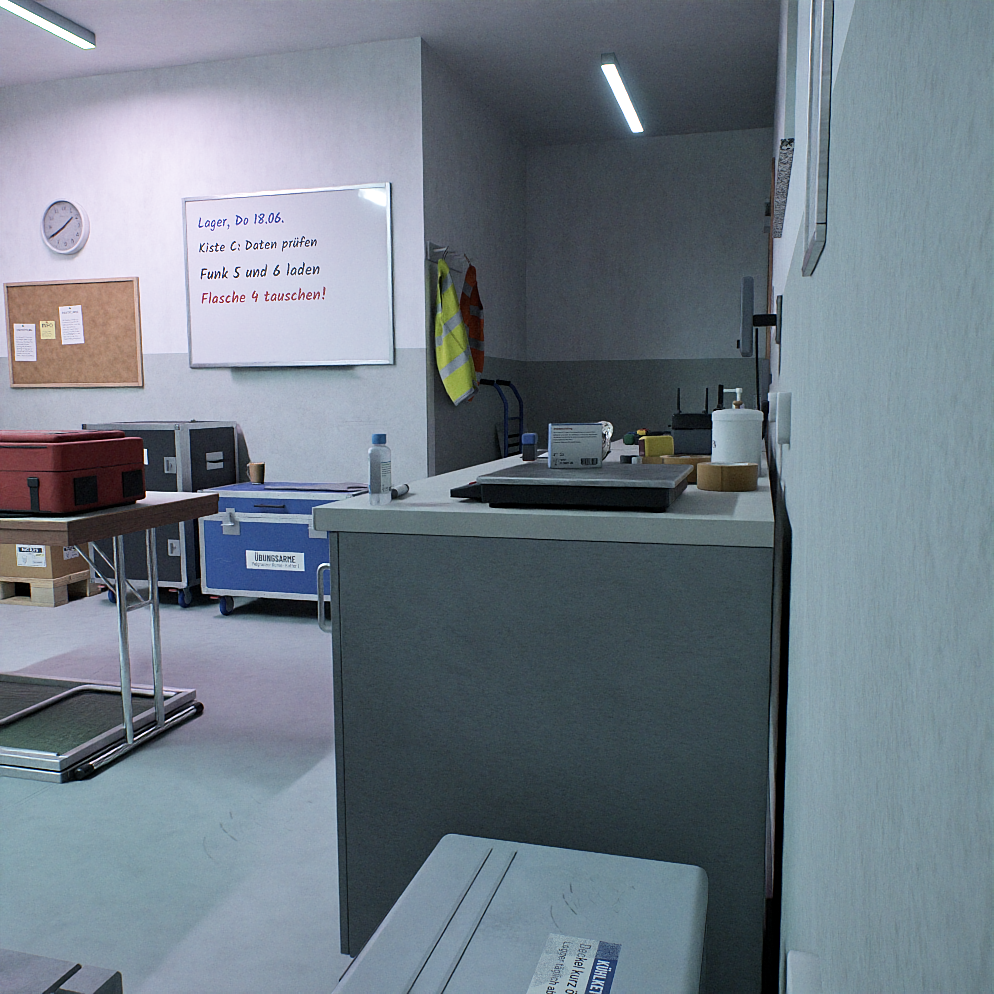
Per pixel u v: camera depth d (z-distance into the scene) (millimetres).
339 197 4637
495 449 5892
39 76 4965
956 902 229
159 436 4450
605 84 5153
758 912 1365
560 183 6413
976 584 217
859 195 505
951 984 233
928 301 289
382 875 1533
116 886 1990
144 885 1993
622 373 6442
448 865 1231
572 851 1266
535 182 6460
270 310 4812
